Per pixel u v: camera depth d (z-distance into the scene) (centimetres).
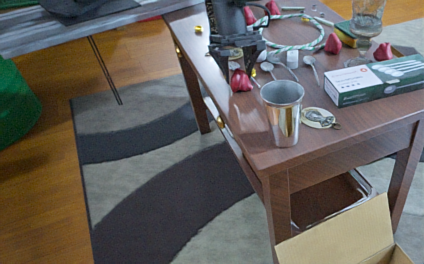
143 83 175.6
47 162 137.2
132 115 157.9
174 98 168.0
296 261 79.0
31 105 152.1
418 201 130.4
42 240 113.7
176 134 150.4
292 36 97.4
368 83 74.8
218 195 128.4
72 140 146.3
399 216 112.6
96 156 139.5
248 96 77.0
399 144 86.3
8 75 140.1
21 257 109.3
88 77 178.6
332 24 102.2
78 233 116.0
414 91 81.1
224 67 71.7
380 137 80.3
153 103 164.7
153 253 111.2
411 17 246.1
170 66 189.0
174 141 147.3
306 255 80.0
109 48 199.4
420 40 220.6
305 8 110.9
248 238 116.5
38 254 110.2
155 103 164.7
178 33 95.8
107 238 114.2
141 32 214.2
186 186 130.7
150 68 186.8
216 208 124.4
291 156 64.7
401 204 107.5
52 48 196.8
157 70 185.8
